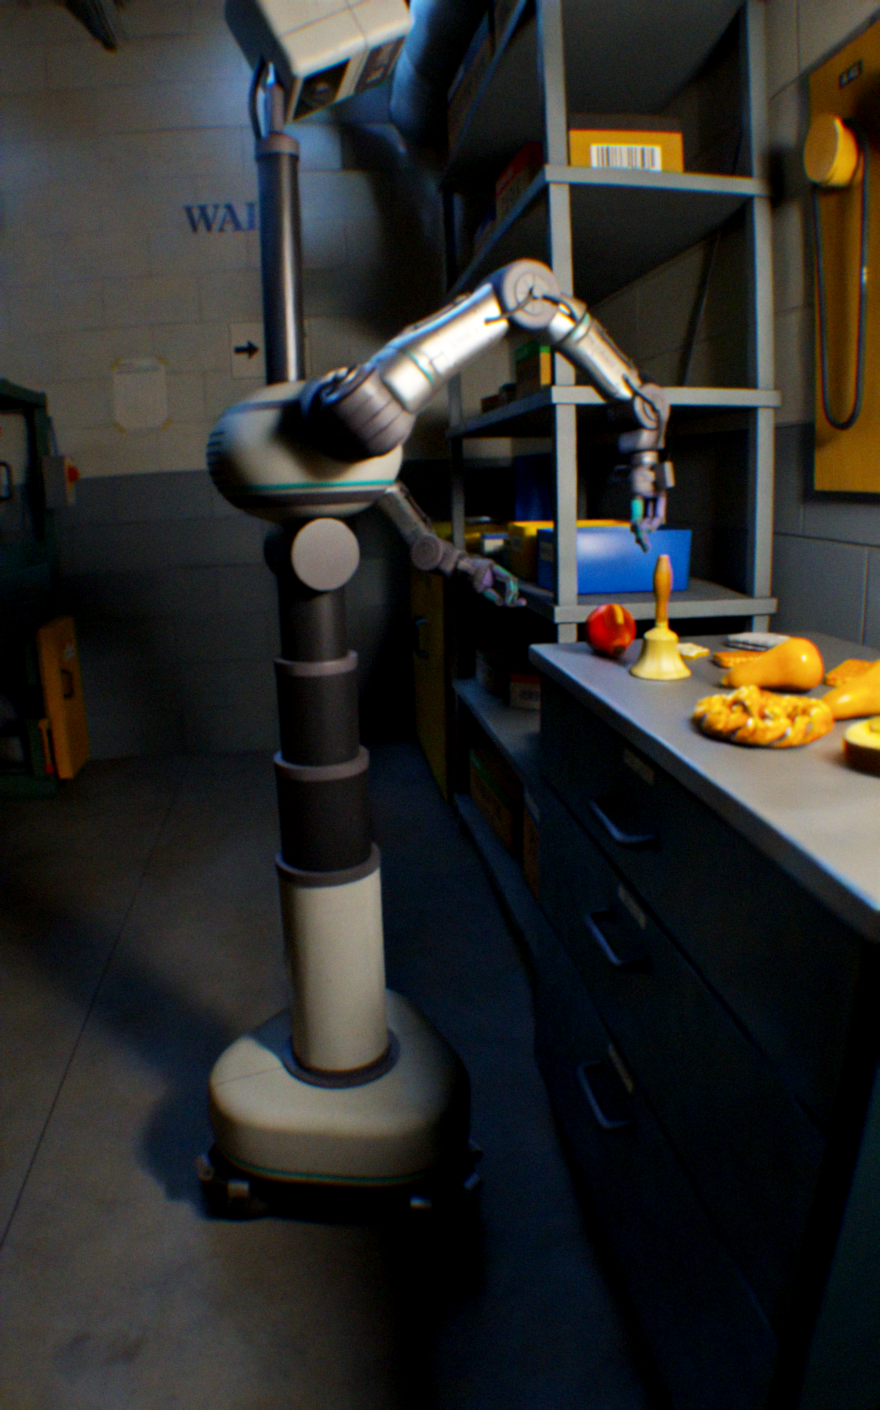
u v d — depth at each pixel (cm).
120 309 340.9
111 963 212.9
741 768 78.7
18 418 346.7
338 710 117.6
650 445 109.9
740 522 172.9
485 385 362.8
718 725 86.1
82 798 334.0
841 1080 57.7
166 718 382.3
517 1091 161.7
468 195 343.5
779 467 155.4
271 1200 128.2
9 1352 105.2
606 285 218.4
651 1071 96.6
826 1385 64.4
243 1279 119.5
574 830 125.7
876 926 52.1
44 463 320.3
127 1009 192.7
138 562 365.7
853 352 125.7
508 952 213.5
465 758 281.9
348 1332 110.1
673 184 139.4
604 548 167.6
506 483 373.3
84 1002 195.3
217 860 274.3
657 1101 94.7
